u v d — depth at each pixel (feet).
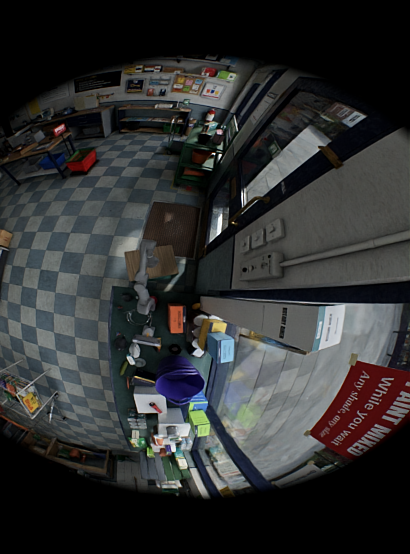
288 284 1.523
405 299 0.537
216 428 2.368
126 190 5.860
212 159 5.157
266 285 1.895
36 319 4.291
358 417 0.390
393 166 0.295
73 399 3.907
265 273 1.702
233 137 3.106
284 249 1.647
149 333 3.095
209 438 3.721
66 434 2.687
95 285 5.169
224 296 3.950
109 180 5.714
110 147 5.891
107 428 3.821
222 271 3.436
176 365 2.872
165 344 3.643
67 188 5.159
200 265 5.506
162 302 3.778
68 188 5.173
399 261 0.484
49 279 4.695
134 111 4.508
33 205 4.622
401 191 0.345
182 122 5.810
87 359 4.621
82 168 4.942
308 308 0.999
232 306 2.239
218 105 4.277
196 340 3.218
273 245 1.853
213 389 3.681
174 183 6.431
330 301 1.270
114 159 5.877
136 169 6.092
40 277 4.585
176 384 3.033
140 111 4.607
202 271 5.108
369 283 0.843
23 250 4.417
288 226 1.592
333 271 1.015
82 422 3.535
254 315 1.677
